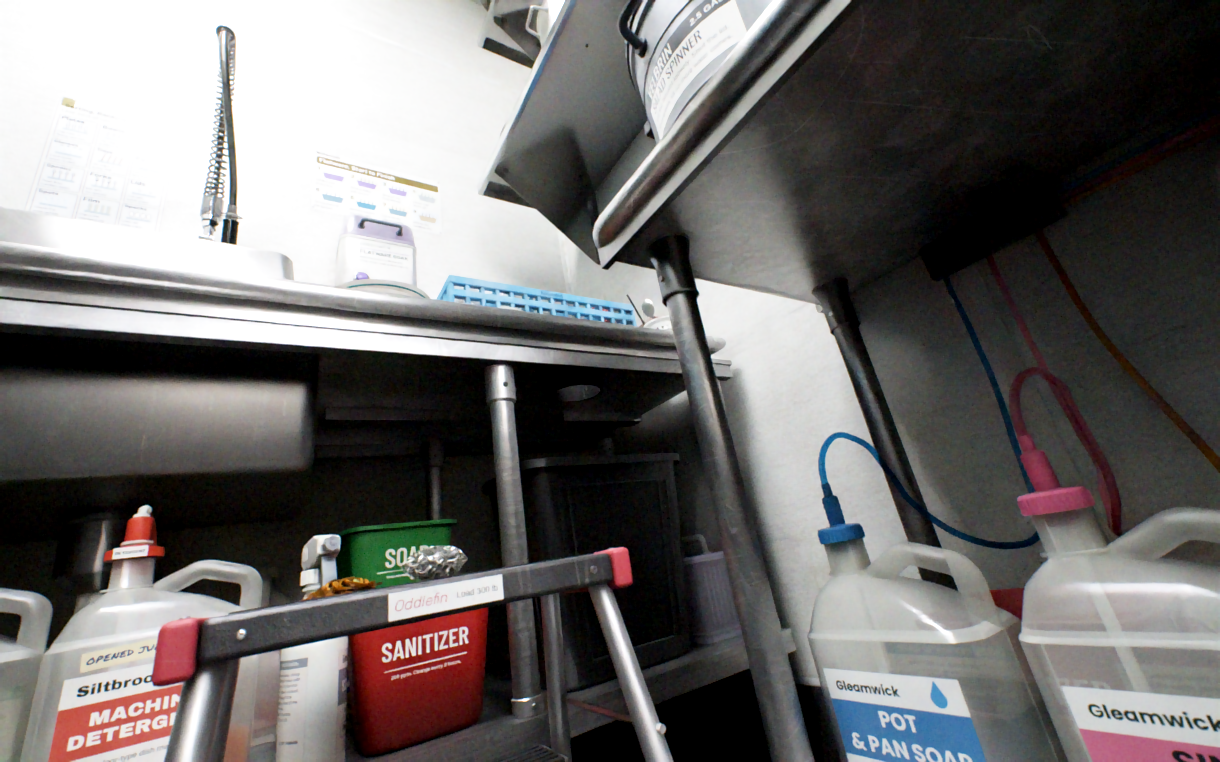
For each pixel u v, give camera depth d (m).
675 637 0.924
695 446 1.365
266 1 1.809
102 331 0.608
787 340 1.131
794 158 0.579
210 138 1.512
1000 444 0.782
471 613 0.747
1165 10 0.474
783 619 1.096
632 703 0.491
